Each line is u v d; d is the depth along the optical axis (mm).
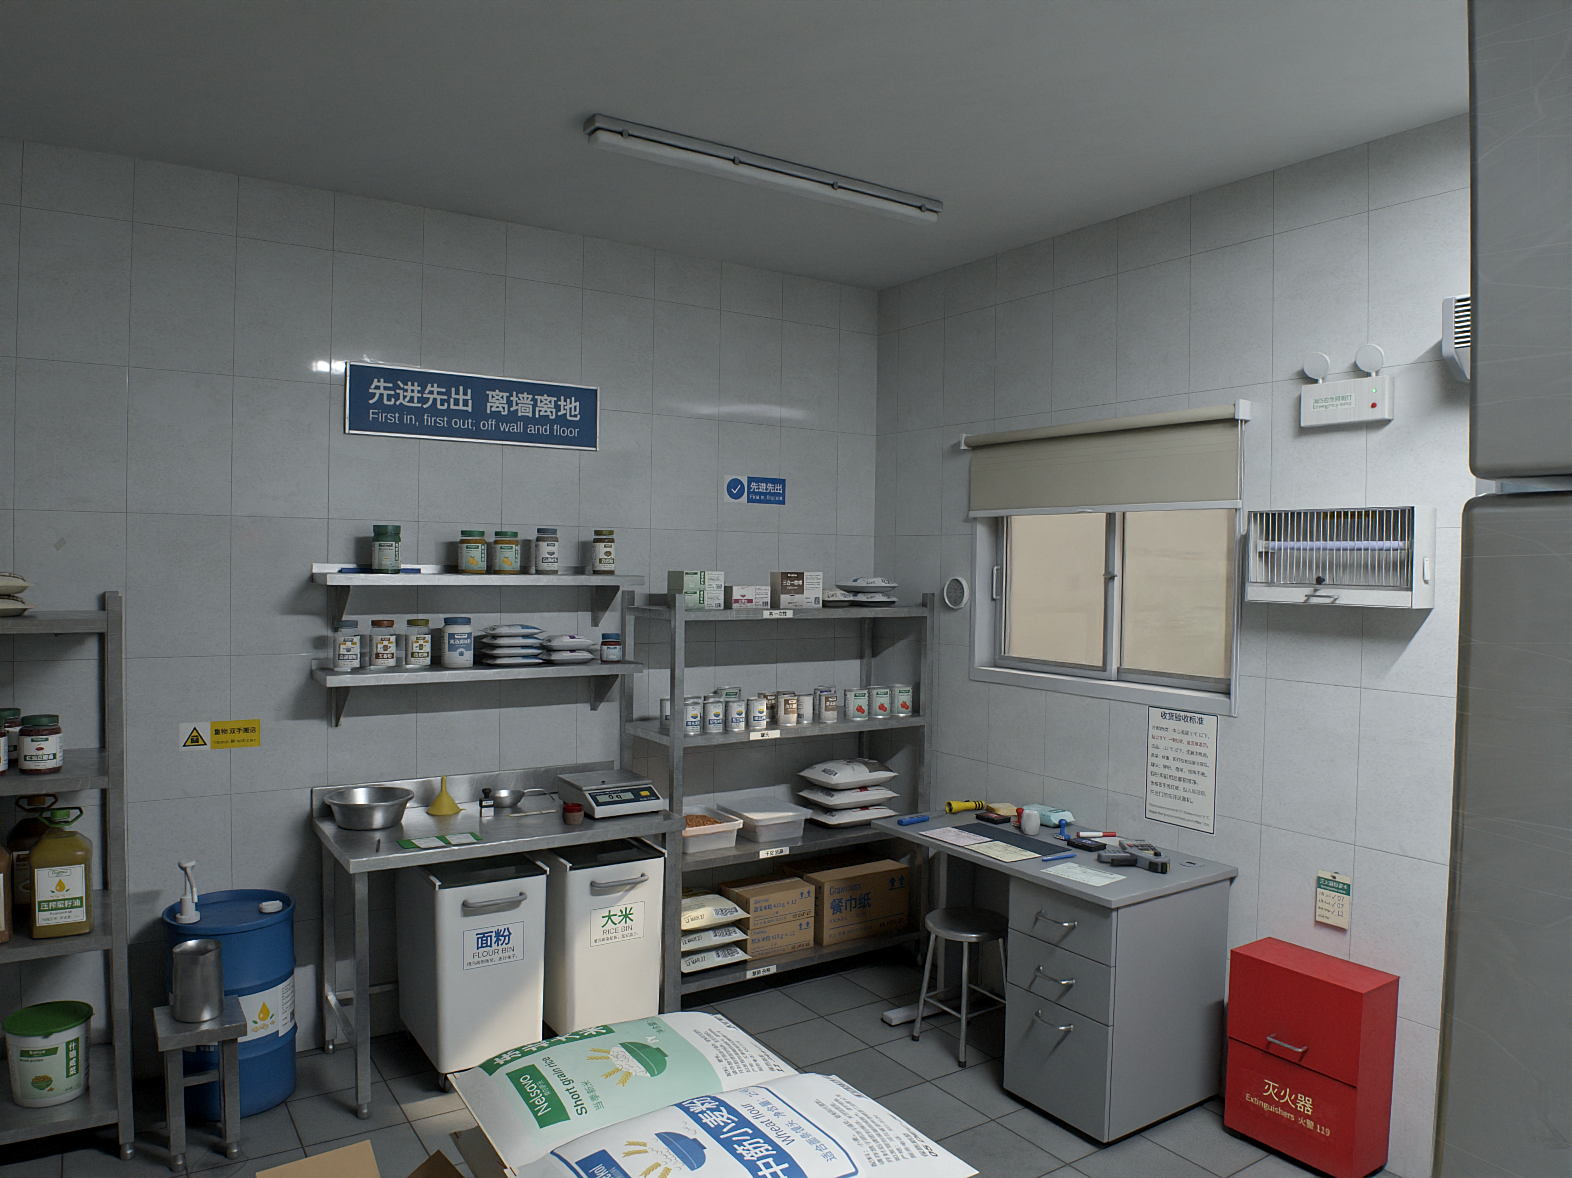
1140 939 3096
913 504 4656
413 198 3652
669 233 4039
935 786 4531
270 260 3473
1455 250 2796
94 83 2708
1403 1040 2899
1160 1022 3162
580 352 4083
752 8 2354
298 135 3086
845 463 4783
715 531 4428
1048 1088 3219
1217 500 3394
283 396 3509
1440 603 2837
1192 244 3486
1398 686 2930
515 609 3969
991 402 4262
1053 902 3213
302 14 2374
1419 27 2330
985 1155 3032
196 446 3369
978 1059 3643
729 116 2950
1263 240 3272
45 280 3124
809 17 2391
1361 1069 2813
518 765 3989
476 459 3874
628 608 4158
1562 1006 323
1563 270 322
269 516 3496
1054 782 3983
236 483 3437
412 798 3529
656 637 4291
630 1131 2024
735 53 2572
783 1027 3884
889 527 4791
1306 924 3148
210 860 3417
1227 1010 3365
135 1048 3300
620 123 2970
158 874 3334
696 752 4404
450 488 3825
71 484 3180
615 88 2776
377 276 3664
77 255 3168
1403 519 2918
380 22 2417
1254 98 2742
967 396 4376
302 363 3538
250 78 2701
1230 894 3364
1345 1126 2829
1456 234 2793
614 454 4172
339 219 3588
